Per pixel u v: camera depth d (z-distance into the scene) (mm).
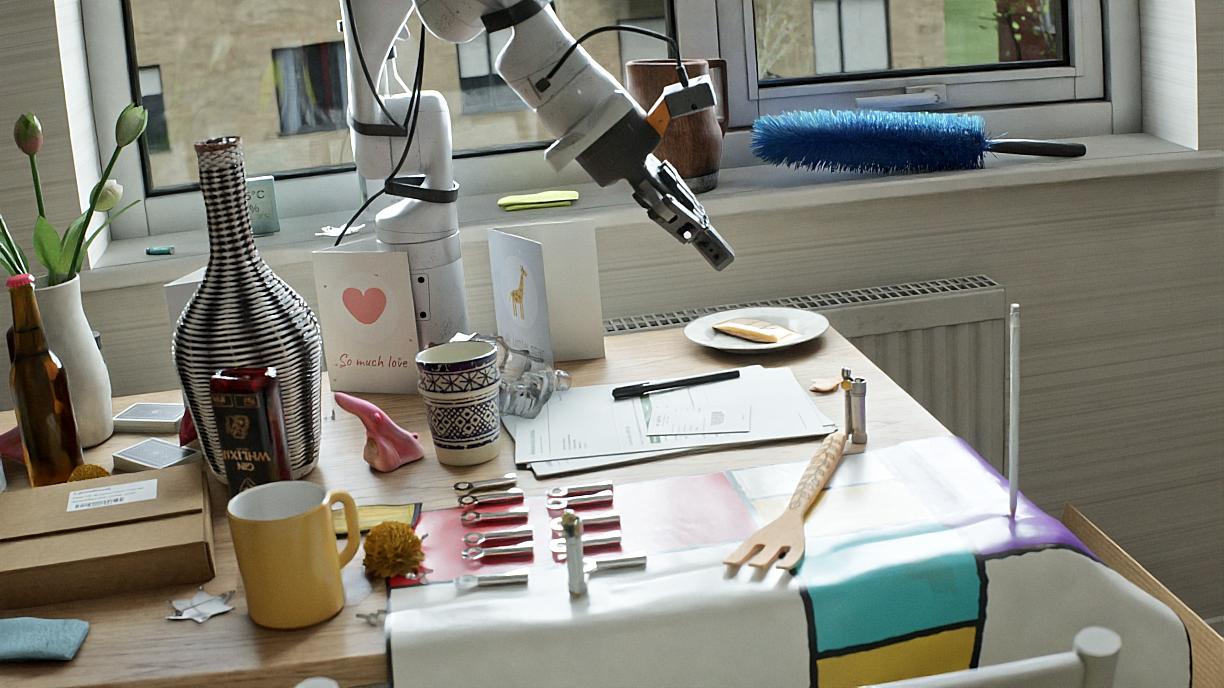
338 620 1128
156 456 1473
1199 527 2236
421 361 1402
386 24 1500
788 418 1467
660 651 1091
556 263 1693
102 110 1940
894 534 1195
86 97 1900
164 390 1896
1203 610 2287
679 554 1199
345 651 1078
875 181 1955
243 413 1160
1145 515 2210
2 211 1791
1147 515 2210
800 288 2004
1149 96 2169
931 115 2144
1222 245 2100
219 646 1095
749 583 1127
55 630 1105
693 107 1291
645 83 1908
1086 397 2130
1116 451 2166
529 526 1262
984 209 2017
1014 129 2171
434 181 1593
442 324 1638
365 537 1209
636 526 1259
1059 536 1159
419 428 1541
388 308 1627
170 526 1234
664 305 1979
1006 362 2090
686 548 1209
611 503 1311
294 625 1113
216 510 1360
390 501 1355
